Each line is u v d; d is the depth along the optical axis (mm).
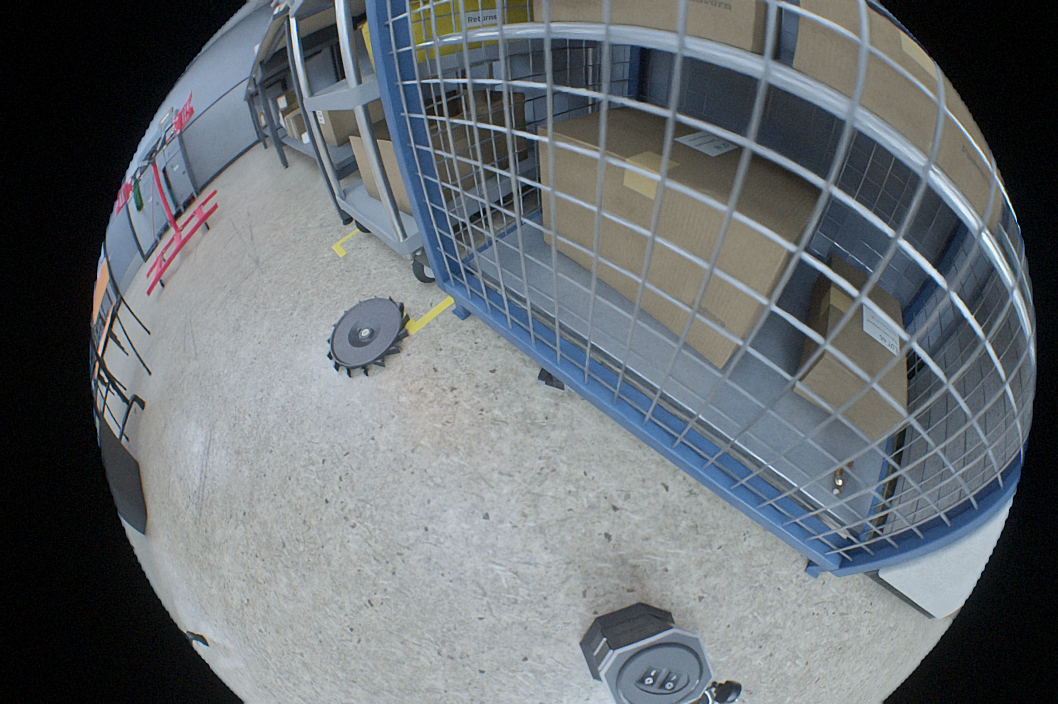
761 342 530
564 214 567
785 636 351
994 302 211
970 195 101
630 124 480
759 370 500
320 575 421
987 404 80
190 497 432
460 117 607
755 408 464
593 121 484
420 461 562
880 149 388
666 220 415
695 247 407
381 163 488
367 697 283
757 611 393
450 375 659
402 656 357
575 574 460
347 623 376
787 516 382
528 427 600
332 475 535
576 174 482
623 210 462
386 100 328
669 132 178
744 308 400
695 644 255
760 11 177
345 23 240
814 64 181
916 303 485
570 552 481
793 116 507
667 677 231
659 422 435
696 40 154
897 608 287
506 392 639
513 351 688
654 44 175
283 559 421
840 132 445
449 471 554
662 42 134
